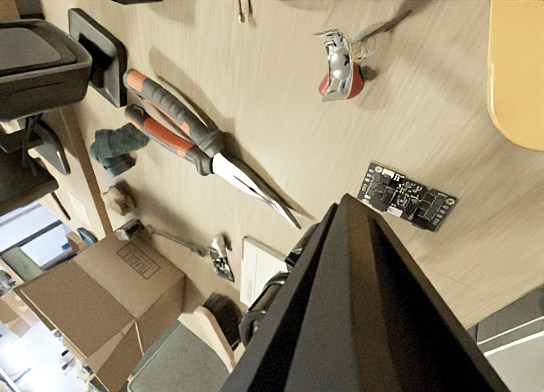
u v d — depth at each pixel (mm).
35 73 251
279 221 319
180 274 549
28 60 257
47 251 4220
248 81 244
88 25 305
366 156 221
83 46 317
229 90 261
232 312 513
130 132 359
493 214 193
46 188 492
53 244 4238
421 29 162
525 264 199
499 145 171
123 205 487
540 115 149
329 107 217
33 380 2363
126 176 472
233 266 433
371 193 232
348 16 179
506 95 152
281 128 251
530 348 256
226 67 249
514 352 268
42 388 2337
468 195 196
